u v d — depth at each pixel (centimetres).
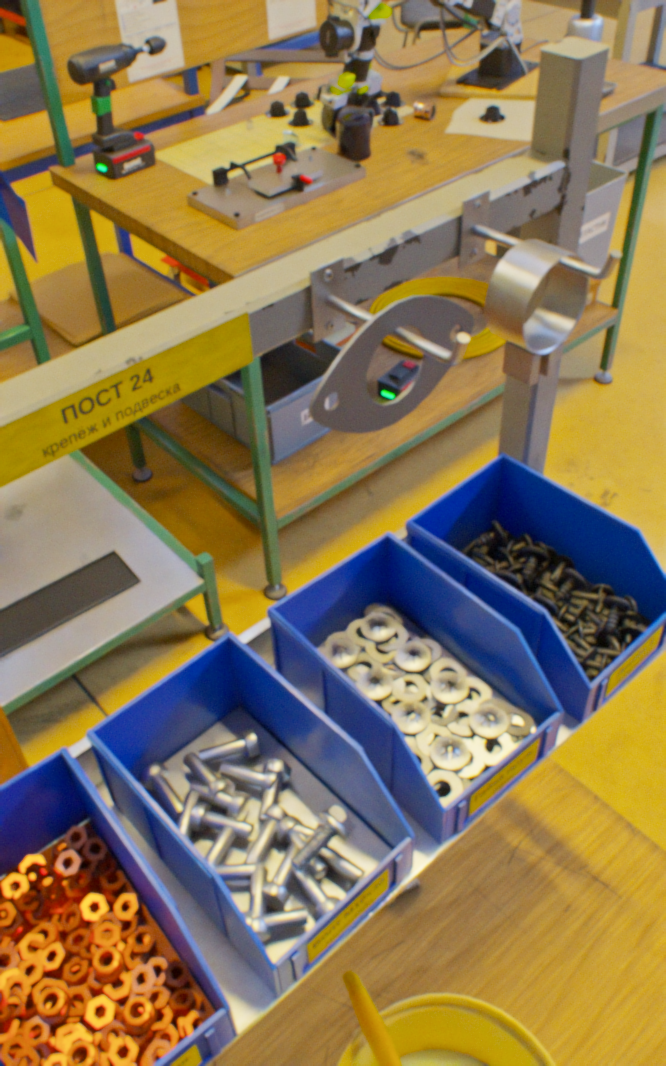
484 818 88.3
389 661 61.4
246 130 215.5
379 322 42.9
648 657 62.8
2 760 120.3
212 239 175.7
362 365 43.6
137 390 42.1
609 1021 74.8
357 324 270.6
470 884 83.7
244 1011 48.2
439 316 45.6
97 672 214.0
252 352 45.6
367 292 49.1
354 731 56.6
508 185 52.7
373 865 52.9
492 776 54.0
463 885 83.7
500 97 221.5
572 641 63.1
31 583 207.7
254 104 228.1
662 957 78.2
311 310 46.9
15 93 248.2
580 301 51.7
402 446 231.4
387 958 79.3
